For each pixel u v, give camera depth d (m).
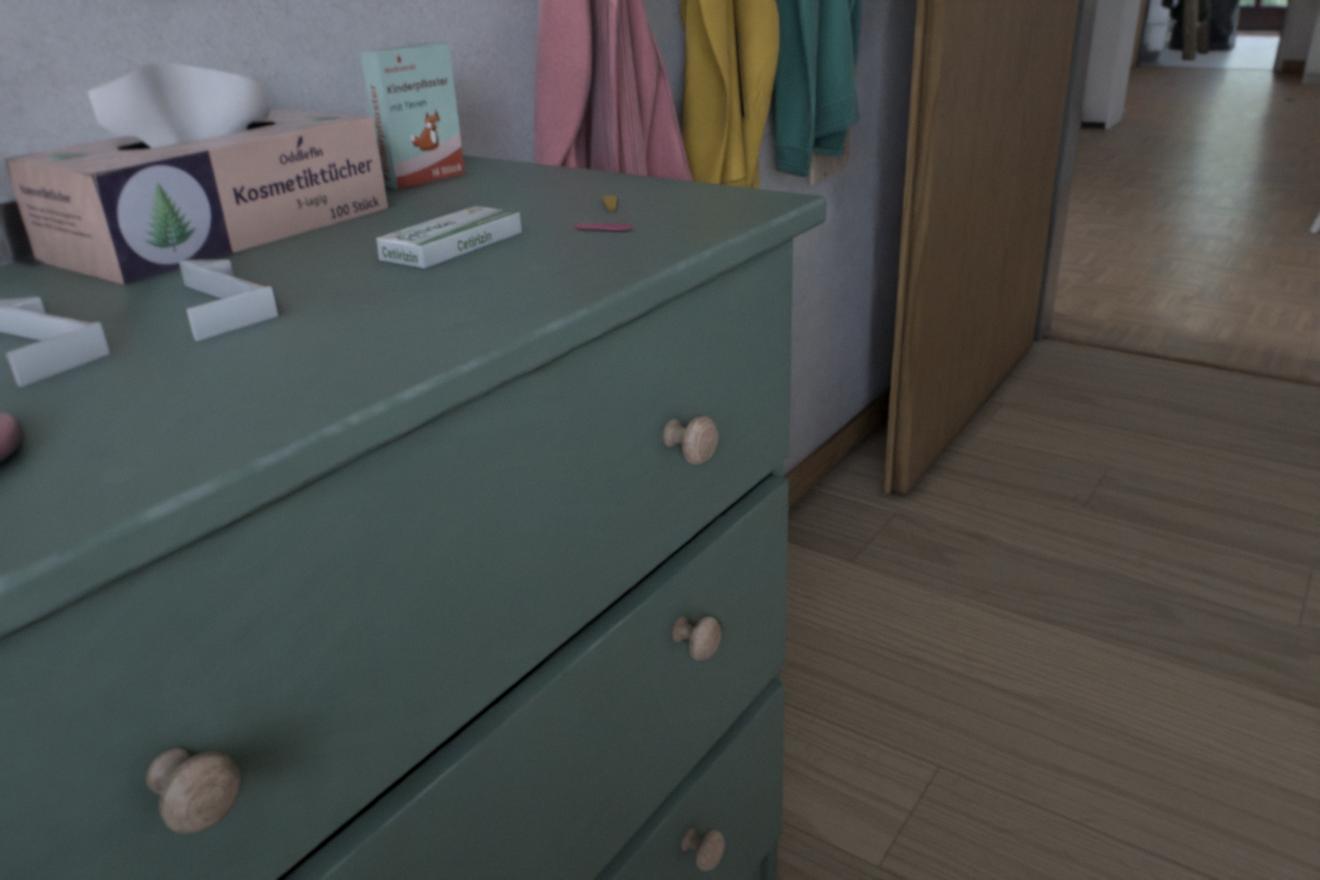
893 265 2.121
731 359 0.765
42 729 0.390
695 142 1.305
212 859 0.471
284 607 0.472
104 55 0.758
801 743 1.392
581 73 1.046
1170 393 2.354
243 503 0.427
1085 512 1.901
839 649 1.569
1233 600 1.644
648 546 0.728
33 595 0.364
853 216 1.904
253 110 0.769
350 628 0.509
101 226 0.649
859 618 1.637
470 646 0.590
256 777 0.481
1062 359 2.556
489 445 0.563
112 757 0.417
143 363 0.535
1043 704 1.444
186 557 0.423
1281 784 1.297
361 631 0.516
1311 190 3.970
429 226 0.704
